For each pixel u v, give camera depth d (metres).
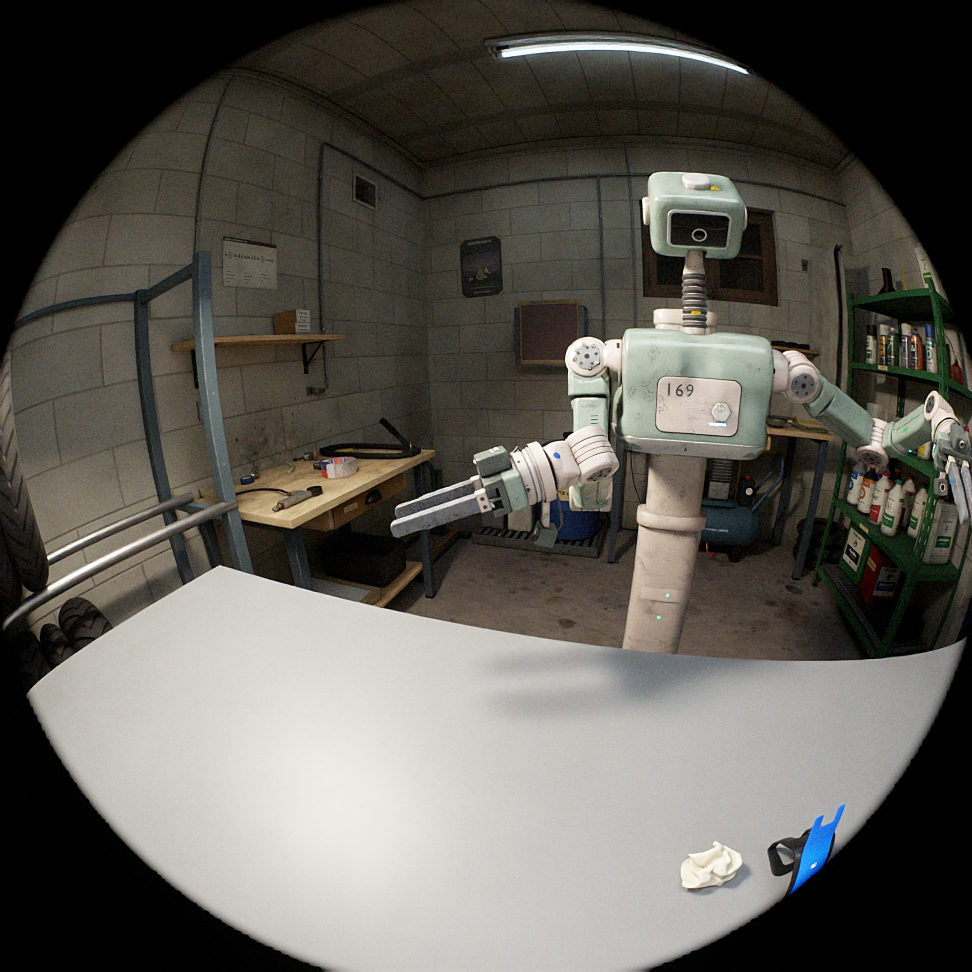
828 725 0.324
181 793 0.273
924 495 1.125
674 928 0.163
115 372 0.946
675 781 0.315
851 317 1.420
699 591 1.972
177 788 0.278
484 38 1.048
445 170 2.419
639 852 0.250
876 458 0.531
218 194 1.129
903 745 0.227
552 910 0.207
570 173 2.177
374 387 2.342
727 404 0.572
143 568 1.108
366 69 1.223
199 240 1.110
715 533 2.148
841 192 1.501
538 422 2.794
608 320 2.426
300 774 0.333
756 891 0.167
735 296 2.151
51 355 0.692
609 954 0.152
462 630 0.577
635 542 2.582
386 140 2.005
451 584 2.177
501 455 0.442
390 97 1.540
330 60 1.064
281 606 0.630
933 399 0.346
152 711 0.371
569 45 1.040
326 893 0.213
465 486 0.486
